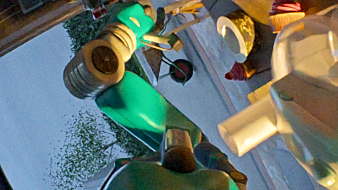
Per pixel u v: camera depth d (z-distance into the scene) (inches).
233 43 29.56
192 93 209.55
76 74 14.96
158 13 22.13
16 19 123.60
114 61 15.61
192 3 78.35
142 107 16.14
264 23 24.63
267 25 24.35
